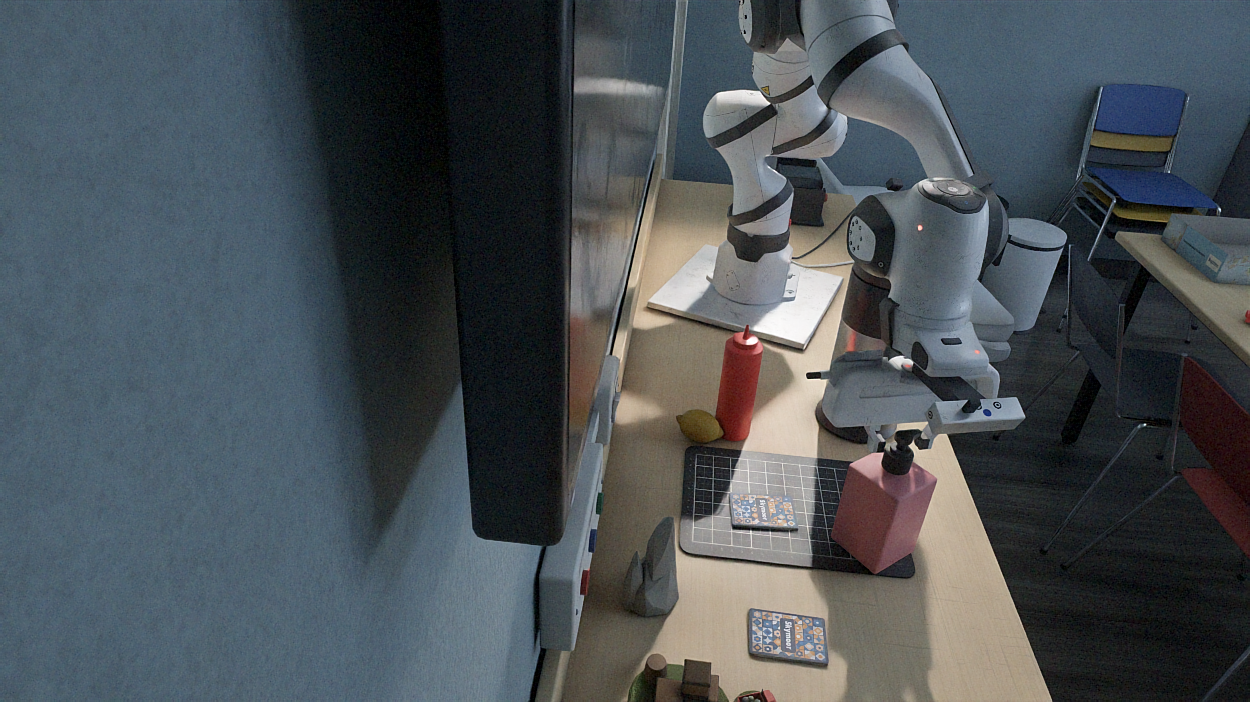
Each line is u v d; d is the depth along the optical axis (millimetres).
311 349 230
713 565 992
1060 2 3319
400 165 286
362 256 260
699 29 3516
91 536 148
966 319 849
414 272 313
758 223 1474
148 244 156
